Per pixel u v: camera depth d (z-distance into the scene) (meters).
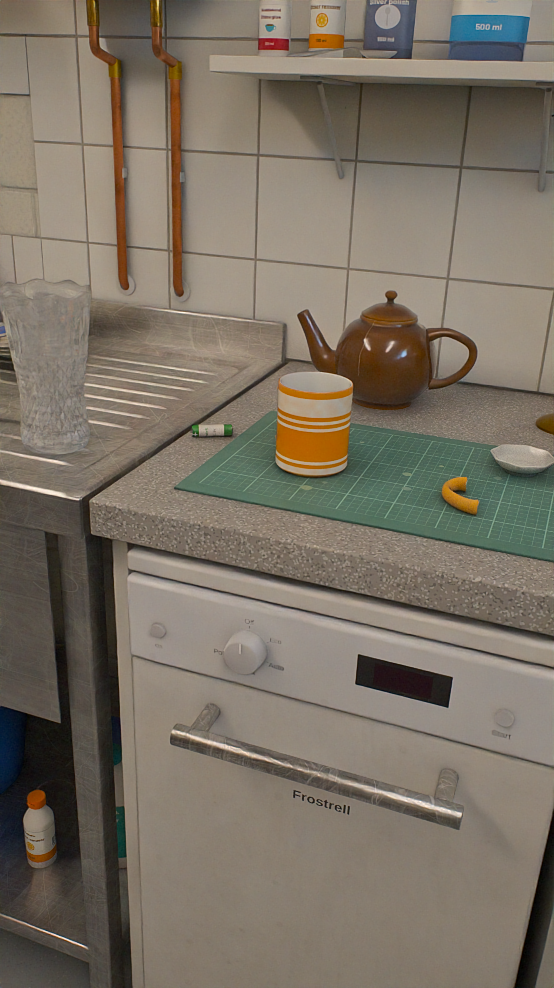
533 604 0.723
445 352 1.269
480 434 1.076
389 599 0.772
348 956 0.963
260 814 0.928
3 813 1.391
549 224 1.155
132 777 1.040
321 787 0.801
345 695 0.822
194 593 0.842
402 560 0.759
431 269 1.231
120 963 1.204
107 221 1.383
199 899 1.016
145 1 1.231
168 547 0.837
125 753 1.028
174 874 1.015
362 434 1.049
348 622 0.801
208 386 1.241
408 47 1.032
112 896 1.136
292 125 1.224
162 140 1.300
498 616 0.739
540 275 1.183
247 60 1.026
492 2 0.969
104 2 1.252
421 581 0.753
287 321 1.339
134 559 0.858
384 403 1.141
